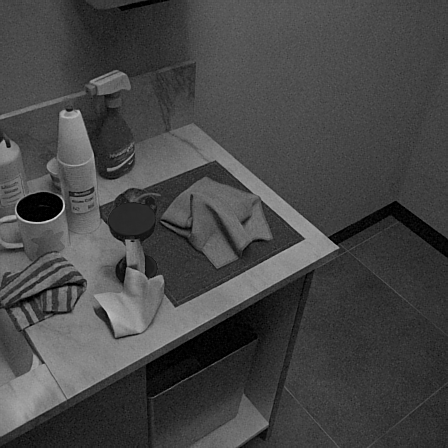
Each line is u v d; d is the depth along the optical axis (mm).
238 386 1501
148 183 1218
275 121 1612
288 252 1104
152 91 1255
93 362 902
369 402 1829
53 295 966
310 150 1807
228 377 1424
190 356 1762
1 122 1078
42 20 1030
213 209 1082
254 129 1576
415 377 1907
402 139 2140
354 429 1759
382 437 1747
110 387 953
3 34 1002
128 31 1152
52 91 1127
